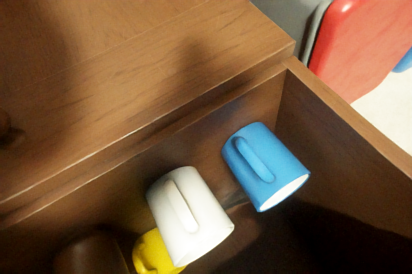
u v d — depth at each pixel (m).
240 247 0.590
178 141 0.285
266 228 0.603
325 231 0.447
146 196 0.329
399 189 0.242
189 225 0.261
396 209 0.260
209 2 0.326
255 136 0.331
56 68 0.339
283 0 0.424
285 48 0.280
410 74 0.773
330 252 0.480
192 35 0.302
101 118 0.260
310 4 0.378
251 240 0.595
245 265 0.573
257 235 0.598
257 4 0.495
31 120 0.267
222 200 0.528
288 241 0.586
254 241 0.593
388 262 0.328
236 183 0.521
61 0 0.404
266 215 0.617
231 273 0.569
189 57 0.286
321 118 0.286
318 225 0.461
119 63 0.293
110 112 0.262
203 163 0.364
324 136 0.299
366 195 0.289
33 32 0.375
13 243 0.264
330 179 0.339
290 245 0.582
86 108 0.267
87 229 0.312
